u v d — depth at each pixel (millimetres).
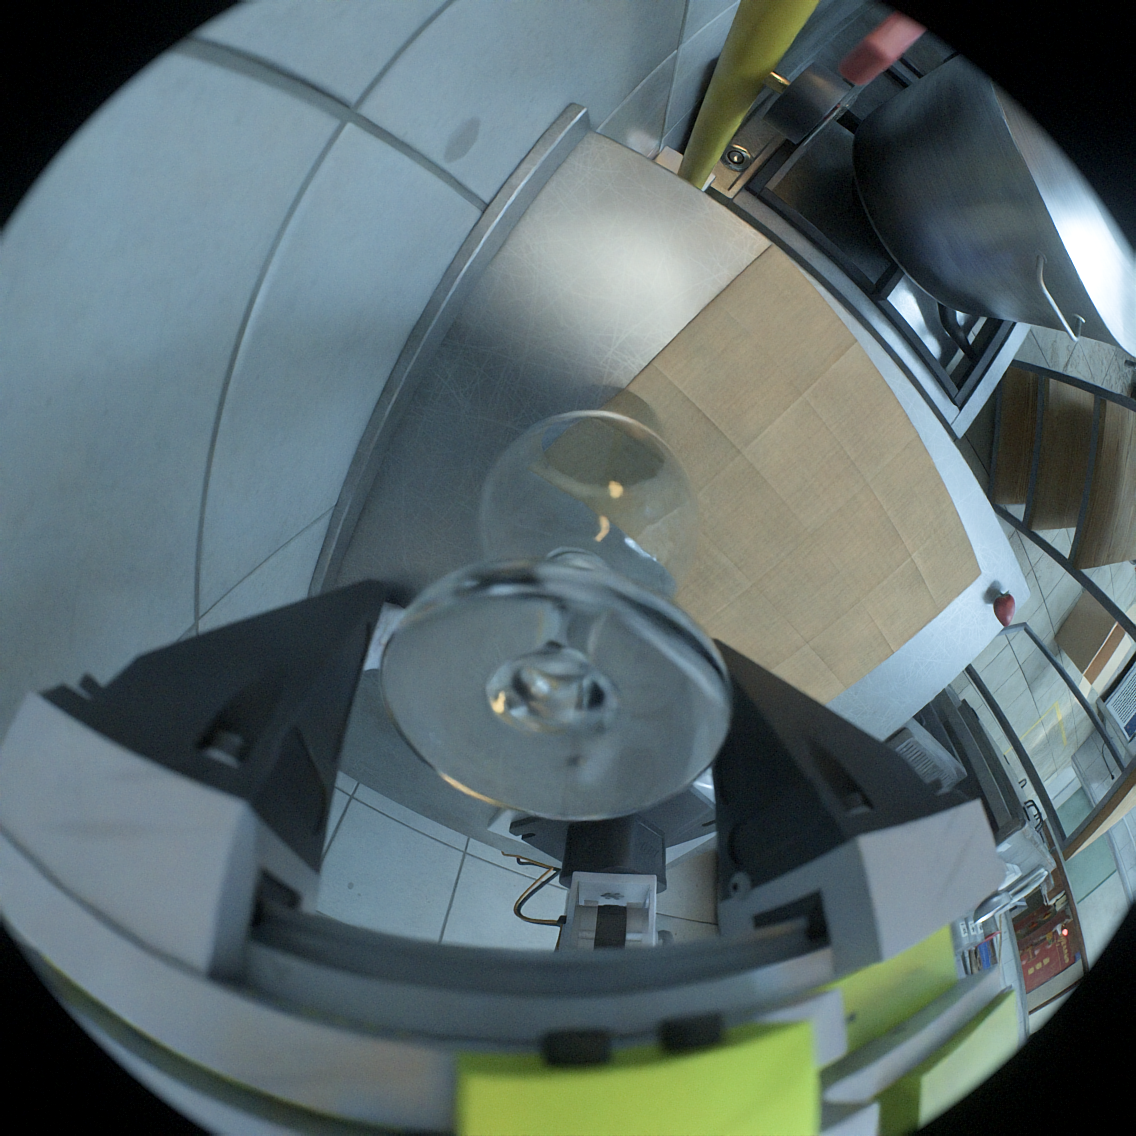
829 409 226
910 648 304
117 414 65
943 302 427
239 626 64
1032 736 1458
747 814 73
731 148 457
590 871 360
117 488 77
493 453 274
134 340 58
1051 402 577
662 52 135
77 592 73
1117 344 135
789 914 53
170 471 99
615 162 175
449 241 173
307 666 61
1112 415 368
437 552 314
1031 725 1417
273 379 128
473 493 289
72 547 66
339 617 77
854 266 481
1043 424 625
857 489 247
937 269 353
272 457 160
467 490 288
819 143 455
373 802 625
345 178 84
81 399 51
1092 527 507
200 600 157
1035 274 184
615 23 86
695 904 780
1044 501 704
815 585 285
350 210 98
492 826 473
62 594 66
